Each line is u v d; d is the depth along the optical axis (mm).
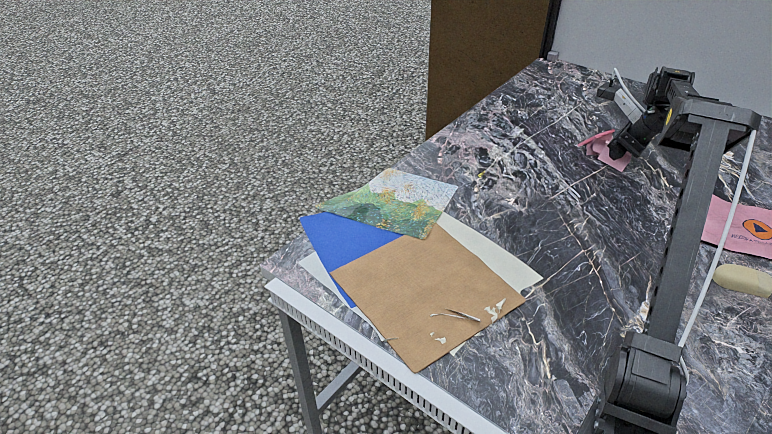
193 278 2111
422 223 1124
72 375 1772
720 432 768
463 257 1040
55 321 1949
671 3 1474
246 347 1854
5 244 2273
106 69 3632
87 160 2768
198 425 1632
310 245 1081
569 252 1059
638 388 636
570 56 1743
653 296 678
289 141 2898
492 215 1150
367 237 1096
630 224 1124
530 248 1069
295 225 2356
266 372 1775
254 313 1971
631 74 1648
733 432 768
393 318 926
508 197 1199
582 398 812
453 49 2216
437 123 2500
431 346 882
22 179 2641
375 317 924
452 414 796
